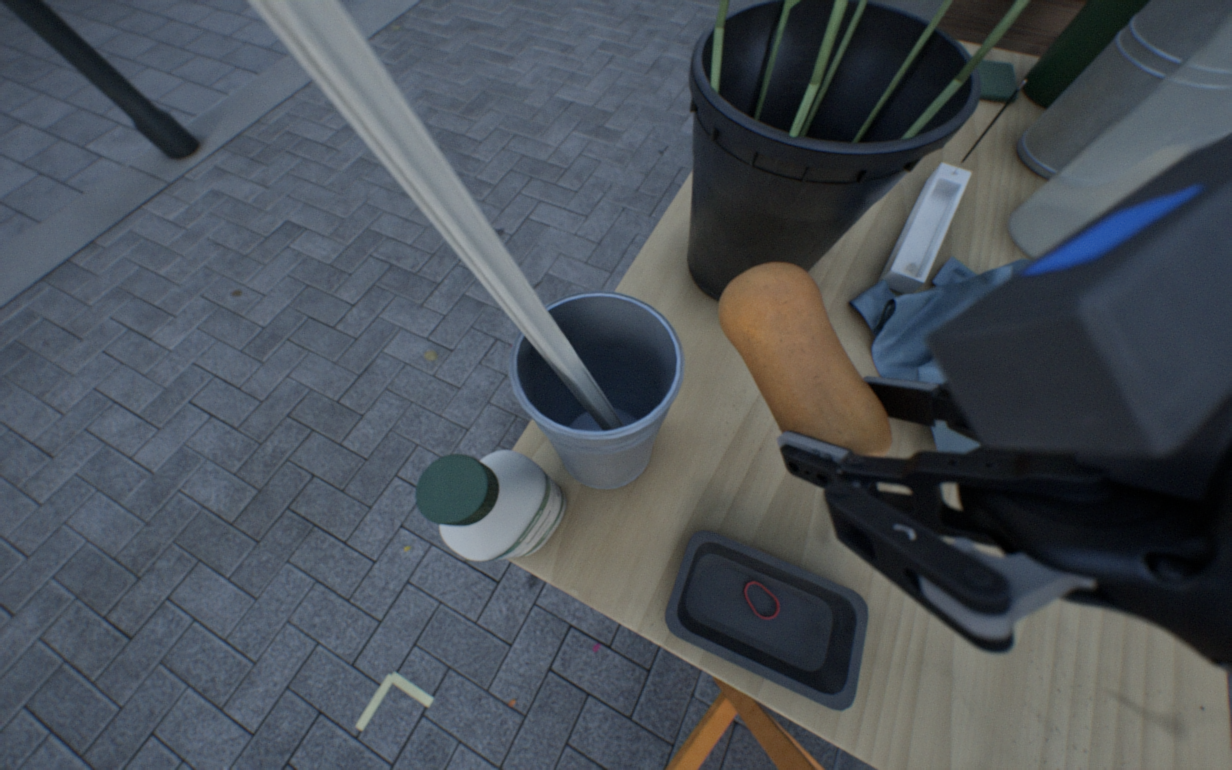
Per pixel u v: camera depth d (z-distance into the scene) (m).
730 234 0.348
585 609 0.982
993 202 0.511
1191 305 0.064
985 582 0.101
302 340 1.323
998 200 0.513
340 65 0.093
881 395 0.203
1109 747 0.290
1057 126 0.495
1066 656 0.313
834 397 0.189
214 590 1.018
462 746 0.879
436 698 0.914
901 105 0.320
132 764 0.879
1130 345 0.059
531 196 1.580
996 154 0.548
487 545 0.225
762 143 0.251
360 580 1.022
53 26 1.313
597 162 1.647
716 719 0.777
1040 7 0.706
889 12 0.301
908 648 0.317
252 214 1.568
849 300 0.455
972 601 0.101
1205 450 0.090
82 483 1.141
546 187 1.593
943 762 0.289
